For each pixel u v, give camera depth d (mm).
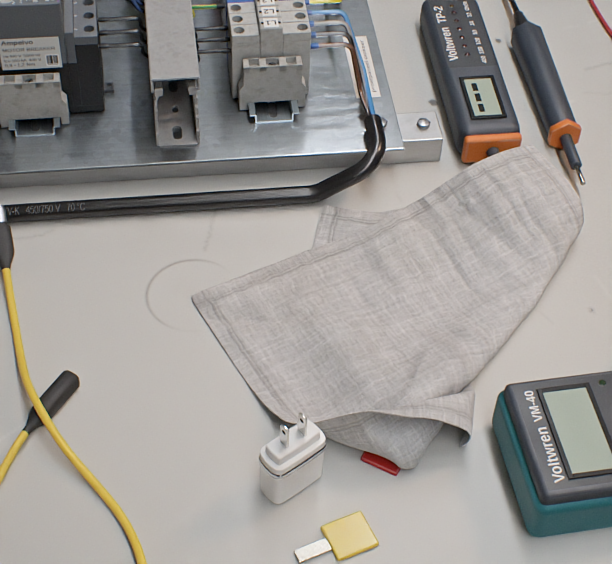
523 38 1014
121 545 735
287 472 731
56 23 871
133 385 808
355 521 746
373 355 815
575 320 855
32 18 865
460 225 884
